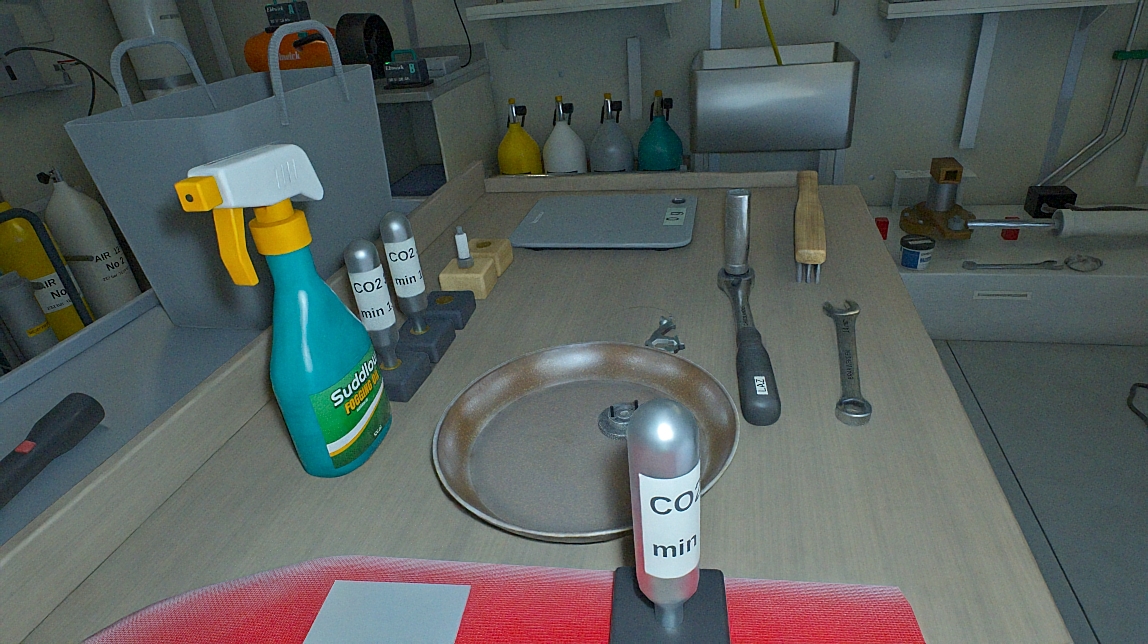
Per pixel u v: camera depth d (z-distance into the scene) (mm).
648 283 682
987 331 2057
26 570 358
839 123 1971
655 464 219
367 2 2589
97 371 686
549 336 604
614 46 2471
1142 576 1294
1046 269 1962
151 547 414
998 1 1992
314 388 418
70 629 363
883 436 443
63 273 1846
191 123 603
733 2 2311
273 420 525
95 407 581
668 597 251
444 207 871
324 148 762
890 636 270
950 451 424
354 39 2188
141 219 679
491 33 2546
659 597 252
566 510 402
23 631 357
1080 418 1719
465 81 2384
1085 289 1927
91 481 399
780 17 2302
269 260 403
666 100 2376
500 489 424
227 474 471
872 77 2333
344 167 805
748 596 296
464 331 627
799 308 607
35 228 1775
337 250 803
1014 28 2166
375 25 2334
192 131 608
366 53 2295
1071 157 2295
